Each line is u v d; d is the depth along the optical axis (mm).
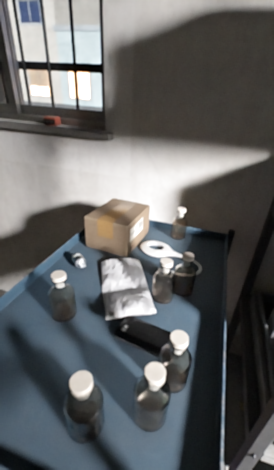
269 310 877
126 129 834
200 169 826
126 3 673
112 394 370
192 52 682
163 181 883
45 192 1063
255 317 824
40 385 375
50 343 439
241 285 995
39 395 363
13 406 348
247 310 907
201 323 501
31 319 482
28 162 1015
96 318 495
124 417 345
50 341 442
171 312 522
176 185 876
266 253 899
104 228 668
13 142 990
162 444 321
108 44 731
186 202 896
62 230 1139
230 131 746
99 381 386
